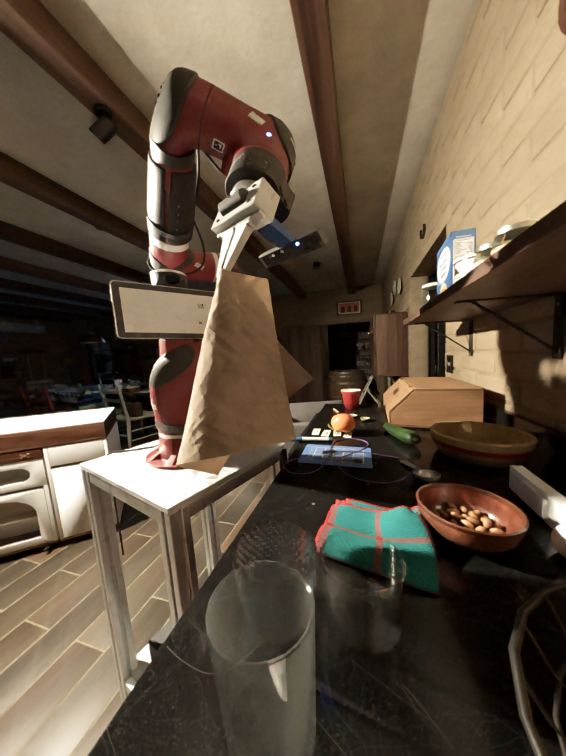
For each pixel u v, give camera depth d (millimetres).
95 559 1267
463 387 842
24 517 1312
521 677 160
